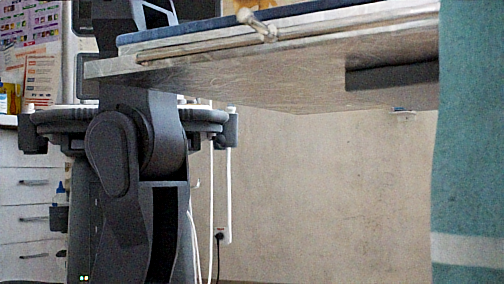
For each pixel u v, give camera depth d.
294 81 0.971
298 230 3.048
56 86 3.076
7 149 2.799
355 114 2.930
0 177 2.761
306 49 0.739
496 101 0.587
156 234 1.266
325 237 2.976
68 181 3.252
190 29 0.847
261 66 0.840
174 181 1.247
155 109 1.197
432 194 0.607
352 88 0.878
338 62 0.824
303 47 0.732
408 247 2.778
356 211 2.906
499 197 0.575
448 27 0.605
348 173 2.934
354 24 0.664
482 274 0.584
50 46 3.112
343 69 0.877
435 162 0.605
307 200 3.032
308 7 0.761
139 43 0.895
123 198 1.144
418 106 1.073
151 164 1.180
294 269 3.049
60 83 3.067
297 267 3.042
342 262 2.928
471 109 0.597
